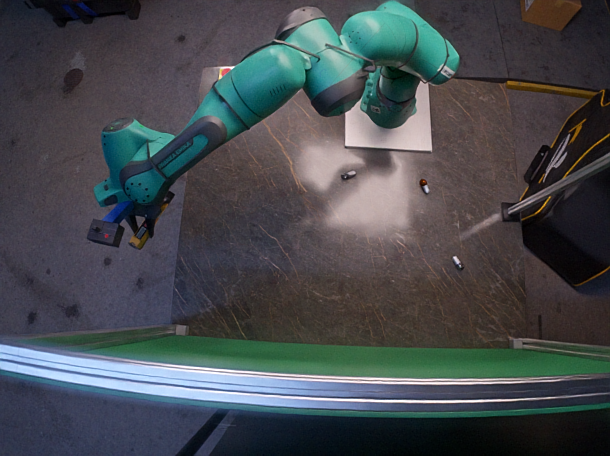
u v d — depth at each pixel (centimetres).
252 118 67.3
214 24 235.3
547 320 192.0
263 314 108.1
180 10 238.7
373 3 238.0
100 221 76.8
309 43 65.2
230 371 38.6
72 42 235.3
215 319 107.9
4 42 238.2
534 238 185.8
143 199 71.2
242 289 109.8
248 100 64.1
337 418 86.0
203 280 110.4
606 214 157.6
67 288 198.4
